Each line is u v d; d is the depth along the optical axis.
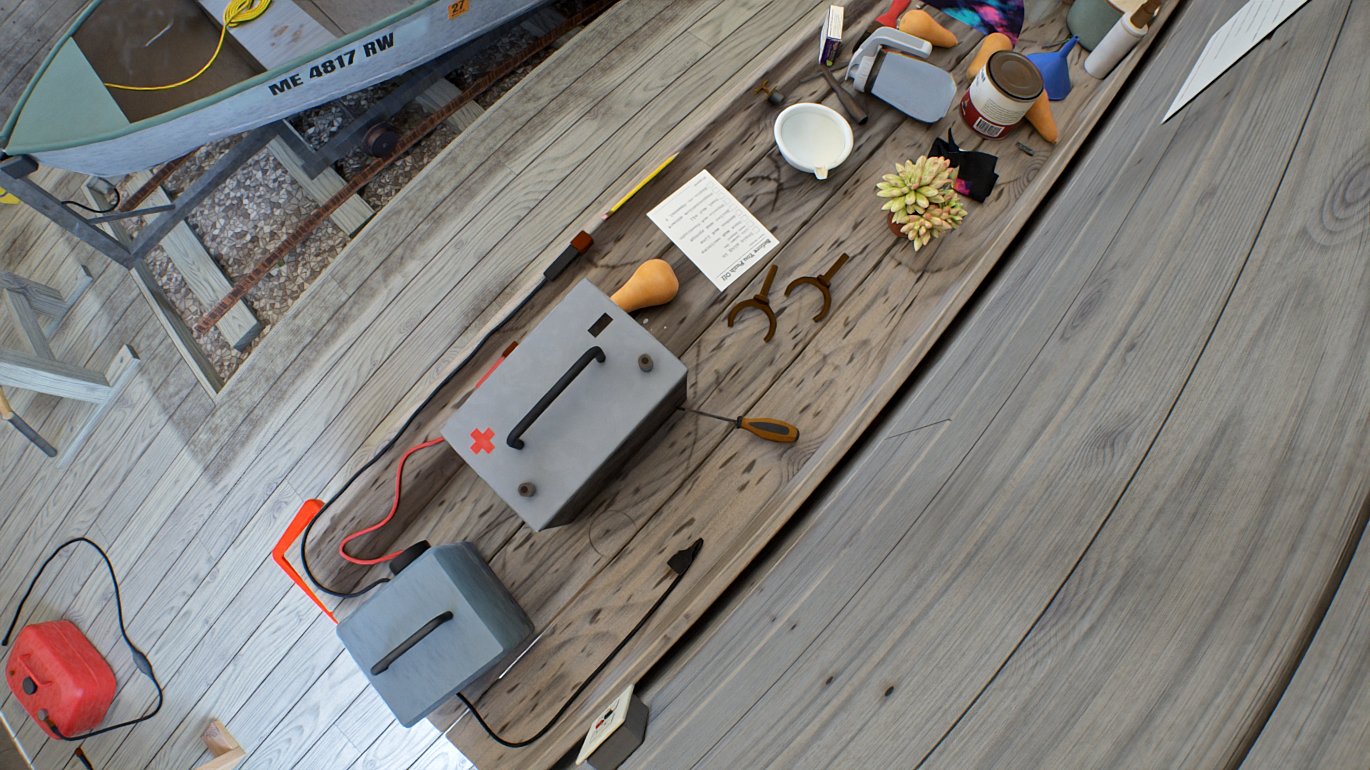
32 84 1.303
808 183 0.969
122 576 1.735
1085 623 0.179
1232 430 0.173
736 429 0.899
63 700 1.453
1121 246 0.422
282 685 1.671
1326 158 0.209
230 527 1.766
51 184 2.053
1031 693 0.177
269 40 1.639
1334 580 0.108
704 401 0.907
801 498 0.761
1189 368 0.226
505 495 0.687
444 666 0.700
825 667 0.350
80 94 1.321
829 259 0.944
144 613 1.711
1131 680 0.142
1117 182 0.567
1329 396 0.138
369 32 1.467
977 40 1.027
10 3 1.735
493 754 0.816
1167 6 0.913
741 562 0.748
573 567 0.867
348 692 1.669
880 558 0.423
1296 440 0.141
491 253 1.916
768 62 1.015
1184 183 0.375
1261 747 0.093
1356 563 0.100
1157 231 0.368
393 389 1.841
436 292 1.896
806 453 0.891
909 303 0.929
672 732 0.499
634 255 0.950
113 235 1.987
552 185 1.955
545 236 1.922
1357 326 0.141
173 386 1.860
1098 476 0.240
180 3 1.702
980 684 0.206
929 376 0.776
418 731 1.647
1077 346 0.373
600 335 0.719
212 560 1.746
